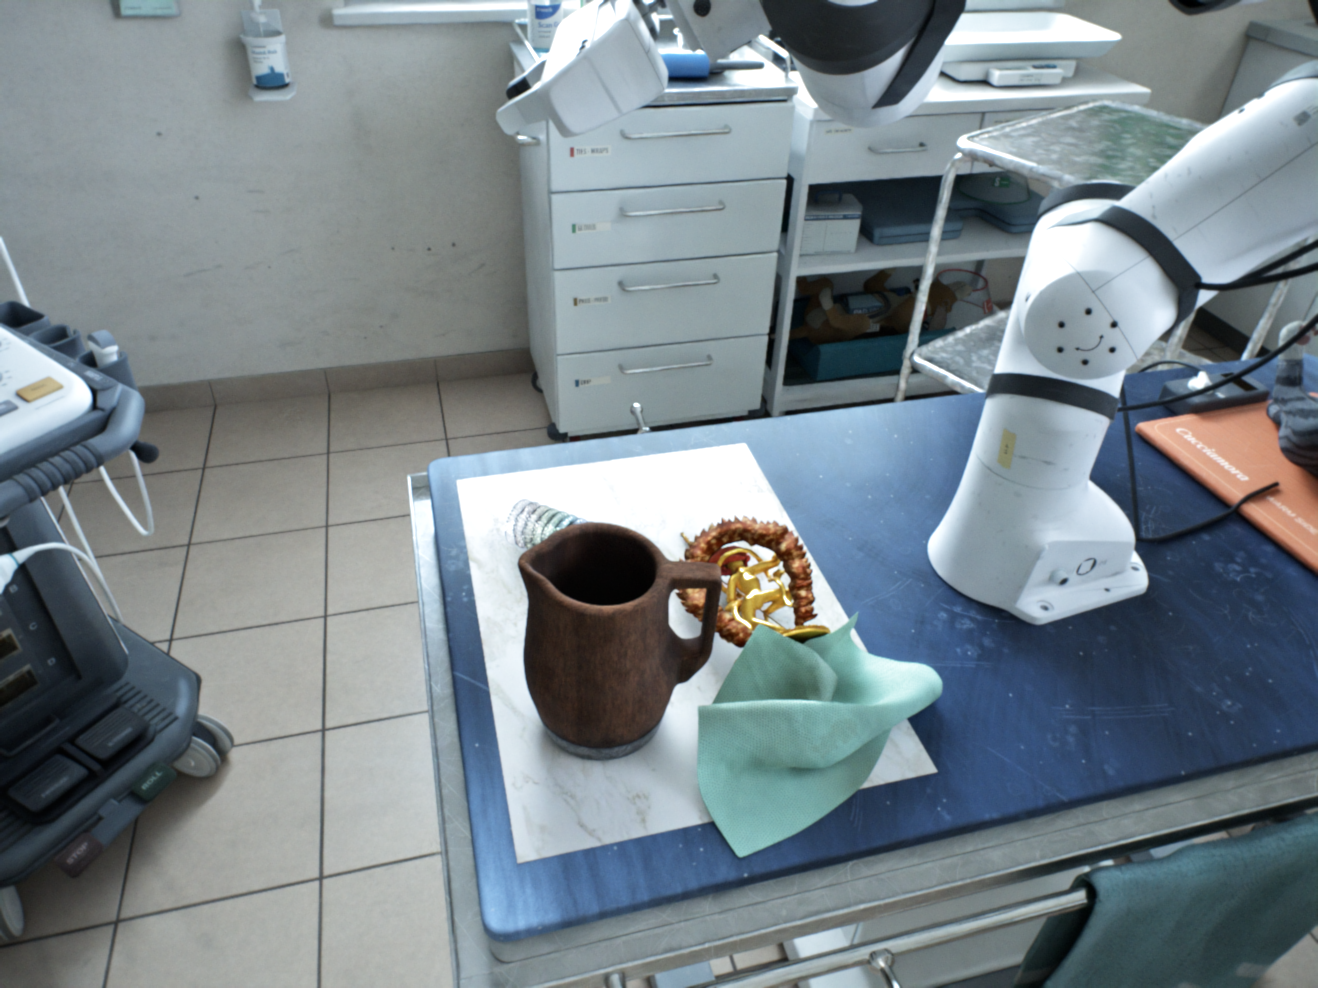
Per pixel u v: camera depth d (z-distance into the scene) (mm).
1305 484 1115
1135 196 726
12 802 1408
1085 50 2215
